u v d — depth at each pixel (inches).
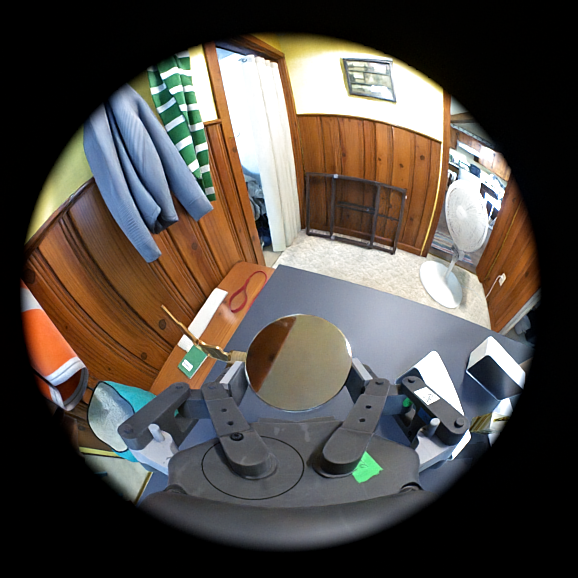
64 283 8.60
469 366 6.87
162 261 22.66
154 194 12.21
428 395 2.24
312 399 4.07
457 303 41.06
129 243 16.88
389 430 7.00
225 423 2.13
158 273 22.55
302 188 59.73
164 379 23.39
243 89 32.80
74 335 10.26
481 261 42.05
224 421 2.17
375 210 51.70
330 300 13.13
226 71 24.44
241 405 9.40
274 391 4.37
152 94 6.36
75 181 6.20
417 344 9.88
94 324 13.71
